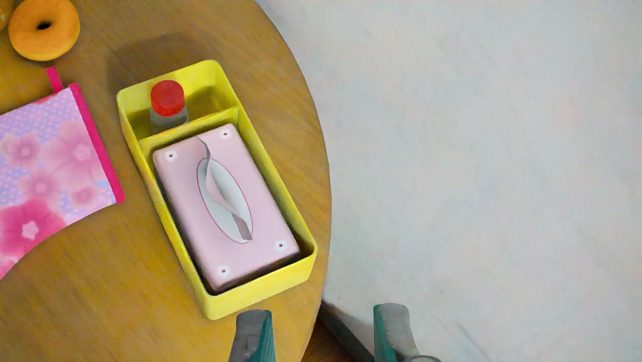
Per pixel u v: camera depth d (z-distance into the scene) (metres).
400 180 1.003
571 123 0.686
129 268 0.796
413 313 1.214
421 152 0.924
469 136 0.827
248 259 0.749
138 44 0.938
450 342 1.165
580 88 0.651
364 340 1.471
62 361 0.737
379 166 1.027
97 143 0.838
